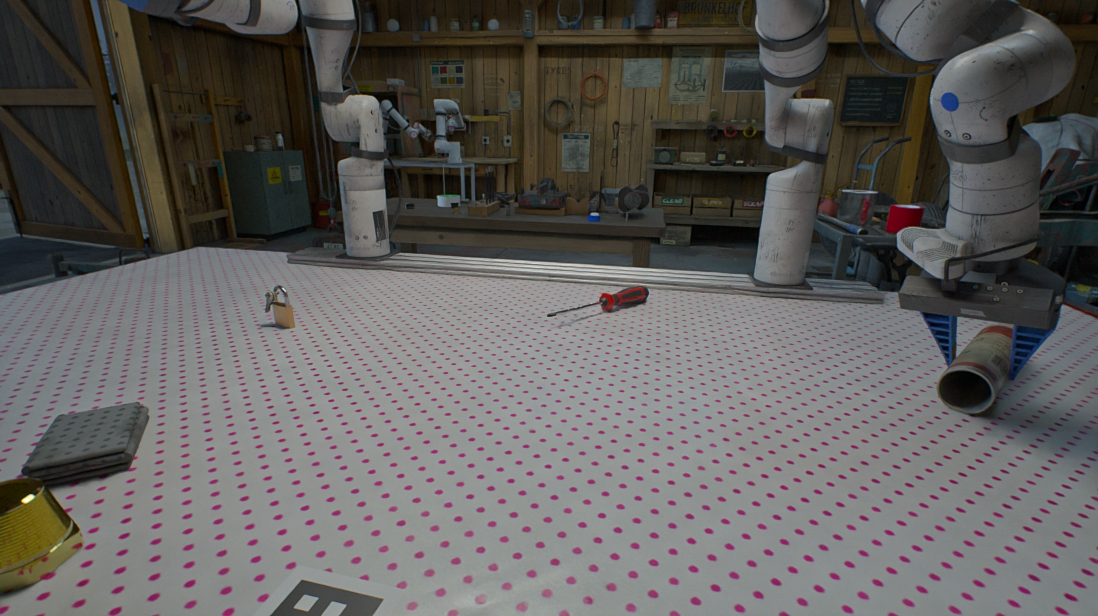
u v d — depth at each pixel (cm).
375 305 92.7
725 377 67.7
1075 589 36.7
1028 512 44.2
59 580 35.8
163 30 491.9
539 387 64.1
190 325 81.7
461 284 106.3
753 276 106.2
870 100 567.7
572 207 252.8
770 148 97.6
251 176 547.4
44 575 35.9
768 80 82.3
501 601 34.8
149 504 43.1
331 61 102.9
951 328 63.5
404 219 241.5
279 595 34.9
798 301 99.6
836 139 584.9
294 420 55.9
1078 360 75.2
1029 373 70.6
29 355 70.1
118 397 59.8
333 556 38.2
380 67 645.1
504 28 608.2
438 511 43.0
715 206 567.6
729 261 520.6
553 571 37.3
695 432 55.1
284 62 649.0
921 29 49.7
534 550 39.1
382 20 628.1
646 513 43.2
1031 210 51.2
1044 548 40.3
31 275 425.6
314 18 97.0
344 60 111.8
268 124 635.1
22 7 468.6
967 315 55.0
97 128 486.7
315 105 673.0
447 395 61.7
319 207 640.6
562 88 617.1
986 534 41.6
